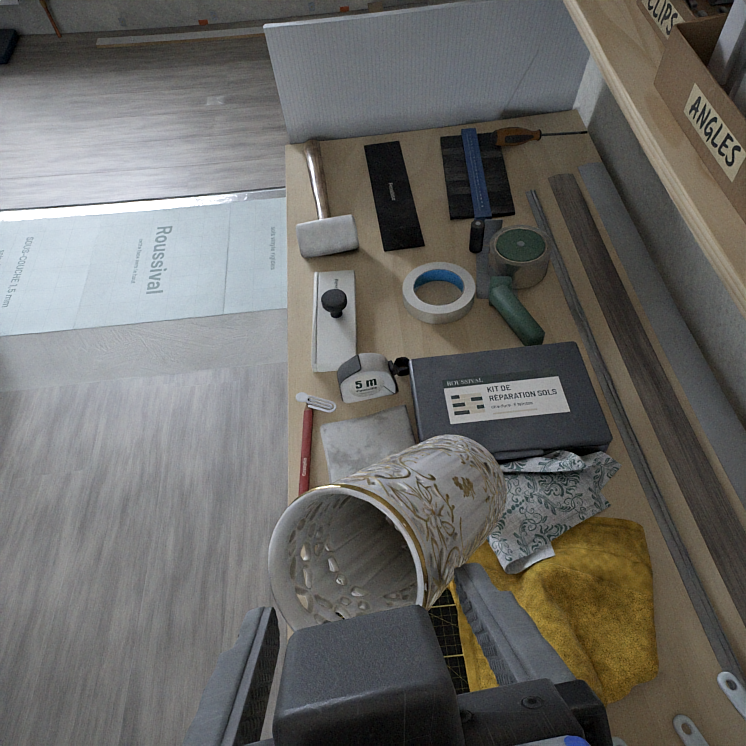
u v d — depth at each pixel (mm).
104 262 2195
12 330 2024
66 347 1970
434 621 681
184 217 2319
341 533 300
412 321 946
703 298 897
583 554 695
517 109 1230
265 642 220
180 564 1525
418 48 1090
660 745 611
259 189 2393
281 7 3156
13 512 1642
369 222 1090
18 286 2144
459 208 1080
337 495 283
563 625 622
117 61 3005
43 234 2299
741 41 558
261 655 210
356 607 272
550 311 940
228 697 182
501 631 191
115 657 1412
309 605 259
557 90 1202
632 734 616
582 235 1026
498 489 340
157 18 3157
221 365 1889
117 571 1527
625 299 938
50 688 1388
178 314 2026
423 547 229
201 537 1562
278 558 250
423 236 1060
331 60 1093
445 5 1037
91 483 1675
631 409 828
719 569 700
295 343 934
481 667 632
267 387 1828
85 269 2178
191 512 1604
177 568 1519
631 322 910
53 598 1501
